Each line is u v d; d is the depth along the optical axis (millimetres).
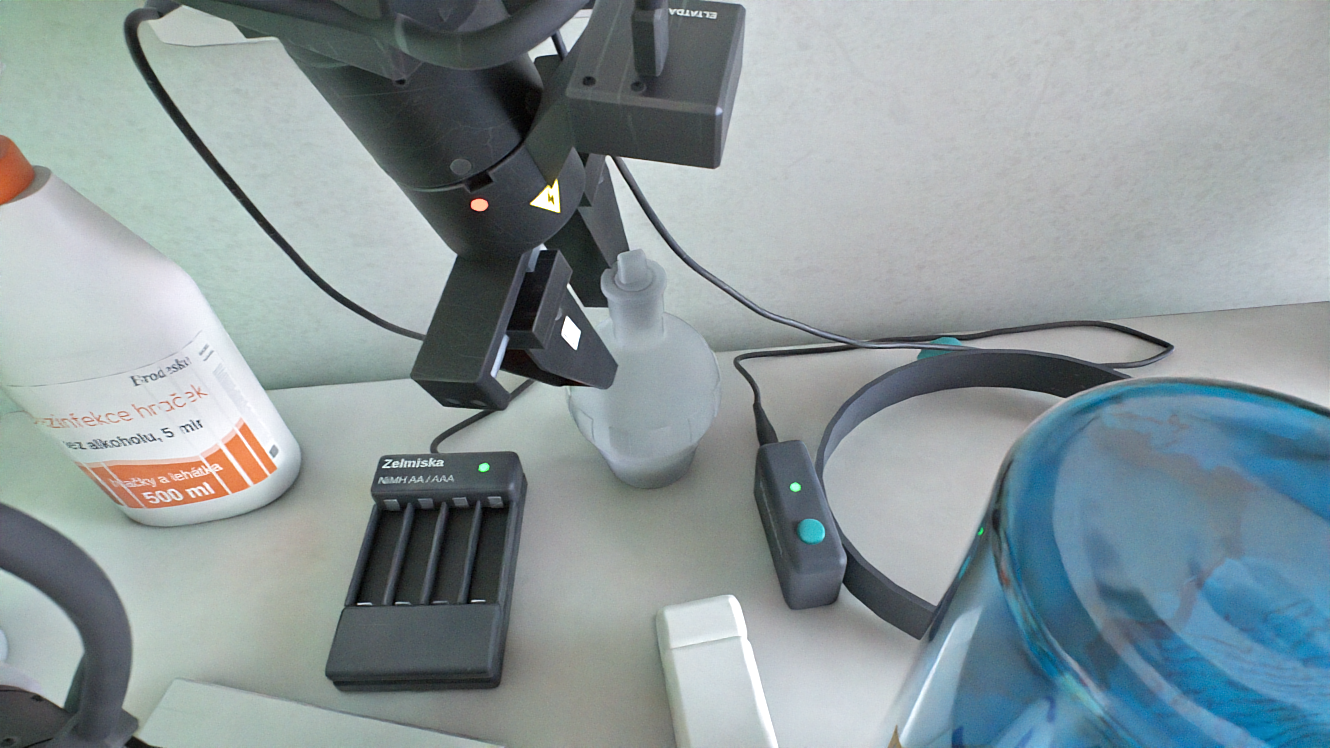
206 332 344
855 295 495
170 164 392
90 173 393
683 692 299
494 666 330
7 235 283
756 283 481
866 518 390
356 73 198
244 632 363
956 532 383
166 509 390
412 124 213
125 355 319
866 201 442
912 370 418
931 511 392
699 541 385
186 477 375
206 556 391
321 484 419
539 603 367
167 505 387
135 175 395
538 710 333
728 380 457
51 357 311
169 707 327
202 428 359
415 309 475
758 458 372
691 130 203
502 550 373
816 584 338
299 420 450
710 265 468
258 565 387
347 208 419
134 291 311
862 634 350
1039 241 473
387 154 225
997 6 366
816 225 452
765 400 446
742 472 412
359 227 429
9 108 365
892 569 371
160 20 303
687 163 215
